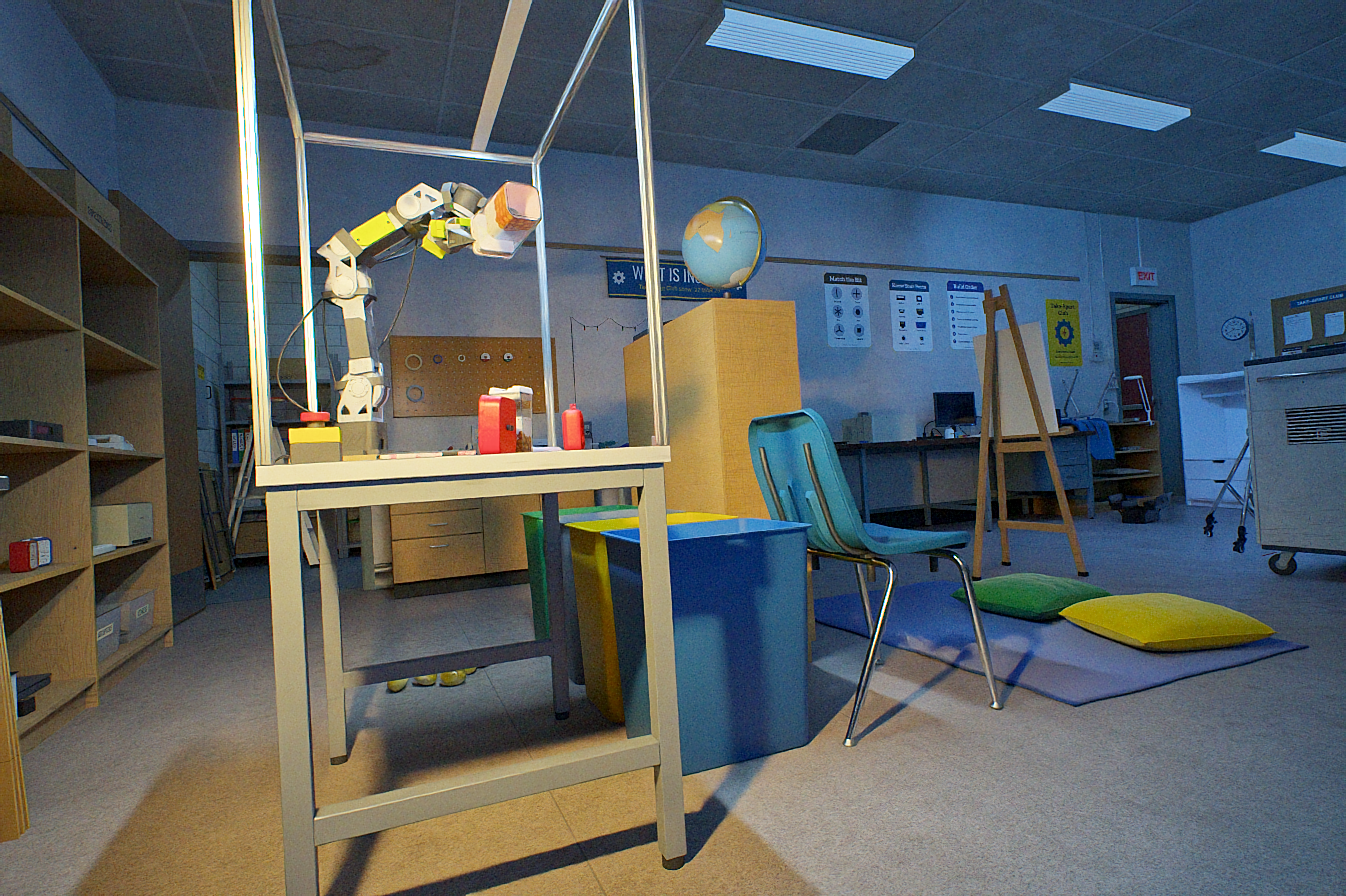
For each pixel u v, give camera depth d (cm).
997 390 372.0
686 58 391.6
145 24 335.7
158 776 168.8
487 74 395.6
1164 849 114.8
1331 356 293.9
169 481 357.5
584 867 119.6
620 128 468.3
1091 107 461.5
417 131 455.0
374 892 116.0
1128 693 184.1
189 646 307.8
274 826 140.6
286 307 655.2
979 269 640.5
